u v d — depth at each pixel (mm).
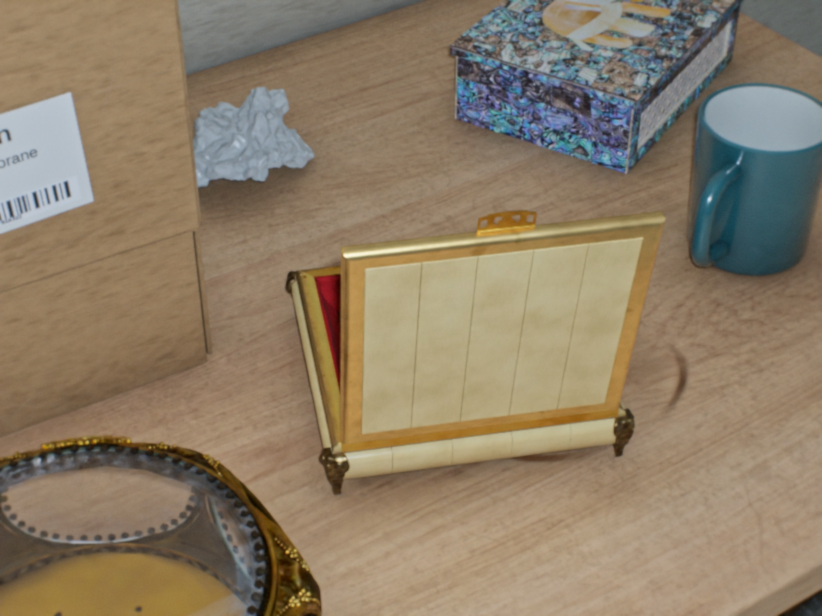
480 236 670
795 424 840
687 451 824
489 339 725
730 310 919
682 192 1019
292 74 1143
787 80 1135
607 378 768
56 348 820
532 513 788
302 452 824
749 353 888
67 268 794
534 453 807
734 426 839
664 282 941
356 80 1136
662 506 791
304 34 1194
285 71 1147
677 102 1087
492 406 769
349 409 749
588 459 819
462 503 794
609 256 692
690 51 1055
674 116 1083
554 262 689
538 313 716
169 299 842
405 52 1169
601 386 773
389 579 753
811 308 921
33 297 793
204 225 990
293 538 774
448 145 1065
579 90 1016
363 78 1138
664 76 1025
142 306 835
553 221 993
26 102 728
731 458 819
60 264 790
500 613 736
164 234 815
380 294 684
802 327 907
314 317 861
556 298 709
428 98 1115
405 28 1200
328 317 879
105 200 783
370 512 789
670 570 757
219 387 865
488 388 756
